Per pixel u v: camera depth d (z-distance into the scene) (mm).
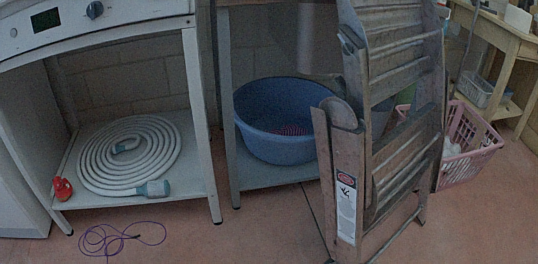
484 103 1235
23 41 426
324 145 562
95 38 500
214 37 1102
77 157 964
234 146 846
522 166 1200
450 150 1222
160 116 1183
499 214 961
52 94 1001
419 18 656
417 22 648
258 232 963
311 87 1219
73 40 484
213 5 1015
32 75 825
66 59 910
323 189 634
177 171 936
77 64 1043
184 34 553
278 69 1319
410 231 949
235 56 1229
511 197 1030
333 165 582
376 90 600
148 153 982
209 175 821
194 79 625
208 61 1214
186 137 1077
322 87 1182
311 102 1243
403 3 590
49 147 950
